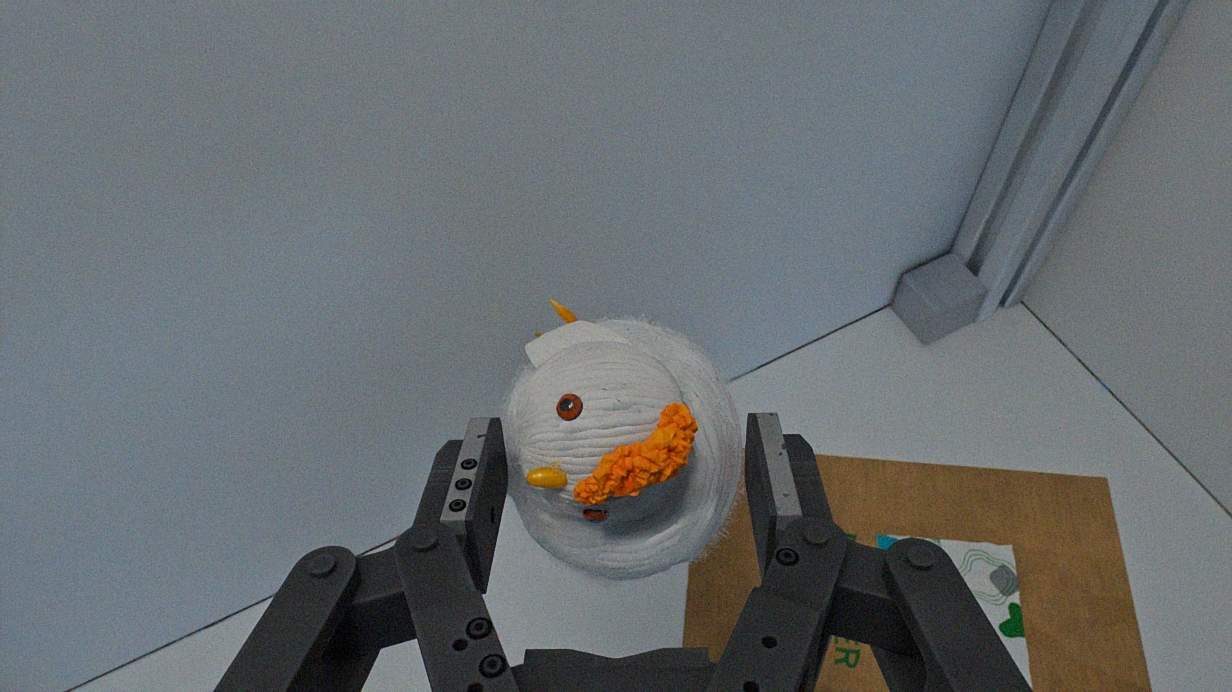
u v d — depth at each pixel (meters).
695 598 0.430
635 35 0.274
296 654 0.134
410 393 0.365
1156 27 0.352
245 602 0.436
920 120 0.391
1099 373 0.491
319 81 0.234
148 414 0.300
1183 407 0.441
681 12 0.276
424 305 0.326
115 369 0.277
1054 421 0.479
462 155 0.279
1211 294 0.397
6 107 0.199
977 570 0.430
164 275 0.258
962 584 0.142
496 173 0.292
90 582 0.359
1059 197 0.444
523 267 0.337
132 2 0.195
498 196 0.301
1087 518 0.442
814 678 0.148
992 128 0.427
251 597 0.435
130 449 0.309
